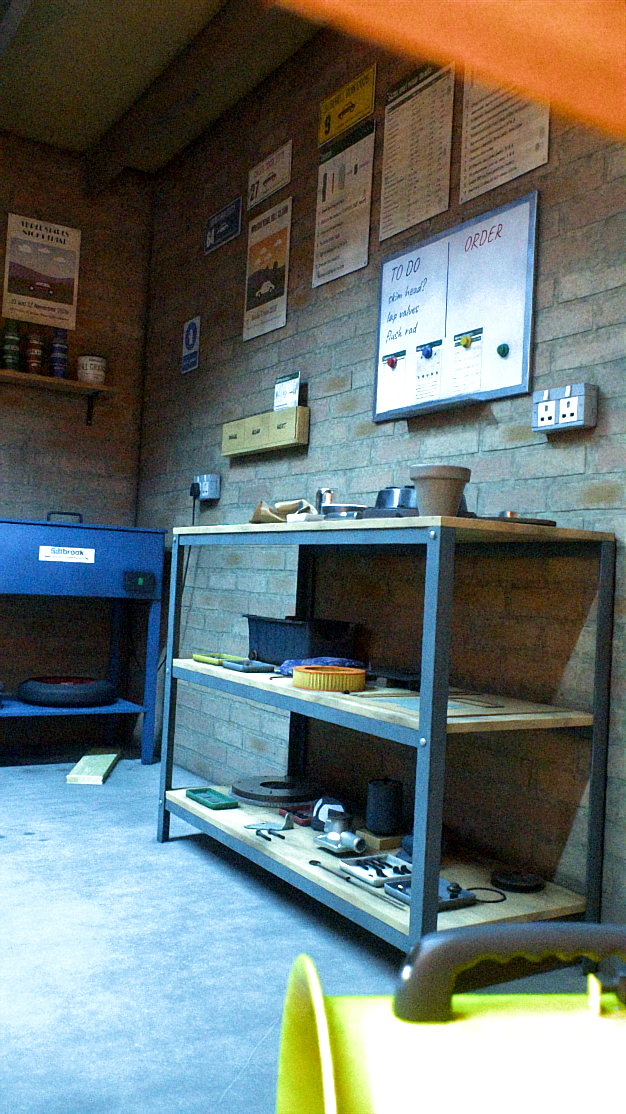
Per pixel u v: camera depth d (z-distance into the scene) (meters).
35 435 3.918
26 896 2.140
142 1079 1.398
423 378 2.438
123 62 3.267
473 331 2.282
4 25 2.791
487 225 2.260
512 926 0.792
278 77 3.239
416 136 2.534
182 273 3.857
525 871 1.960
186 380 3.764
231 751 3.264
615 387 1.922
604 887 1.876
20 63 3.307
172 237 3.968
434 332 2.411
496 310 2.217
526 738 2.080
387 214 2.629
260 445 3.098
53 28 3.081
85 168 4.021
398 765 2.463
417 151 2.527
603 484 1.935
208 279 3.638
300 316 3.022
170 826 2.785
